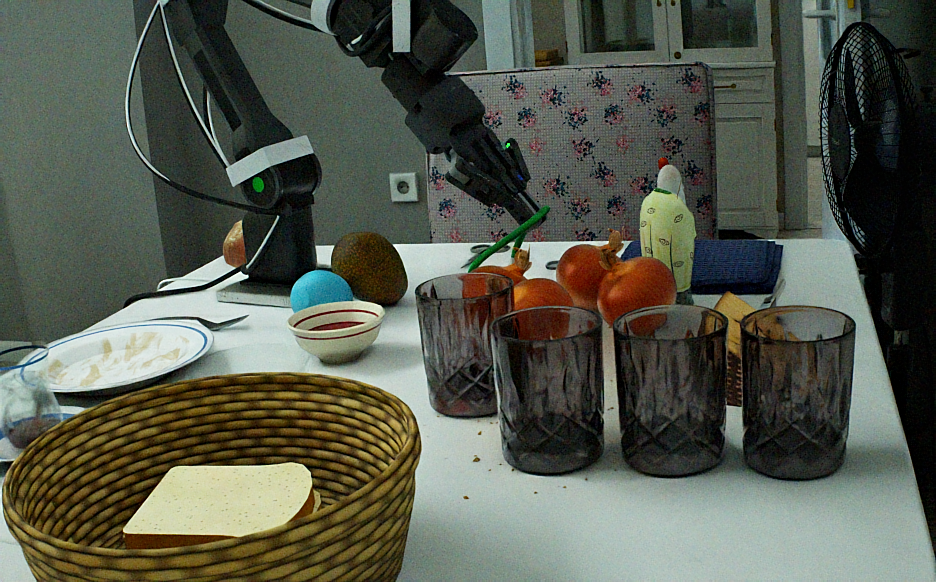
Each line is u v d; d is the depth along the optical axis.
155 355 1.011
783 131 4.483
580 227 1.640
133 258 3.113
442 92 1.033
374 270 1.090
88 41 2.947
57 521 0.594
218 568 0.459
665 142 1.580
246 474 0.626
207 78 1.187
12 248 3.441
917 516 0.590
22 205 3.182
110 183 3.061
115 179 3.052
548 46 4.658
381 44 1.050
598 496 0.666
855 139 1.535
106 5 2.897
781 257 1.205
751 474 0.674
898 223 1.411
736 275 1.101
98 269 3.162
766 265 1.141
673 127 1.574
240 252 1.348
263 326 1.099
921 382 2.370
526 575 0.578
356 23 1.056
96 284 3.181
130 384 0.908
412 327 1.055
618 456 0.722
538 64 4.389
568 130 1.622
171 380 0.949
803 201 4.545
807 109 6.346
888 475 0.647
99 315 3.211
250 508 0.580
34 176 3.136
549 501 0.665
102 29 2.923
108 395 0.919
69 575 0.472
